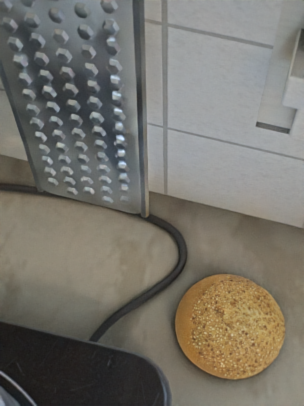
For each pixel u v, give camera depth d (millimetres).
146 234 555
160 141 487
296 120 401
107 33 270
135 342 522
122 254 548
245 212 557
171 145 488
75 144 356
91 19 268
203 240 552
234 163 487
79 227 558
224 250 549
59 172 390
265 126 437
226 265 544
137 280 540
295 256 546
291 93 347
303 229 554
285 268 542
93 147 355
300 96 348
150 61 403
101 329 506
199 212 561
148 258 547
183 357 517
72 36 281
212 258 546
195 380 511
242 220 558
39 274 543
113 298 535
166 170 526
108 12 259
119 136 339
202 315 495
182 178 531
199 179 525
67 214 562
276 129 436
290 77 337
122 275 542
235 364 488
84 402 443
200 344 492
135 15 259
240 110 424
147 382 447
